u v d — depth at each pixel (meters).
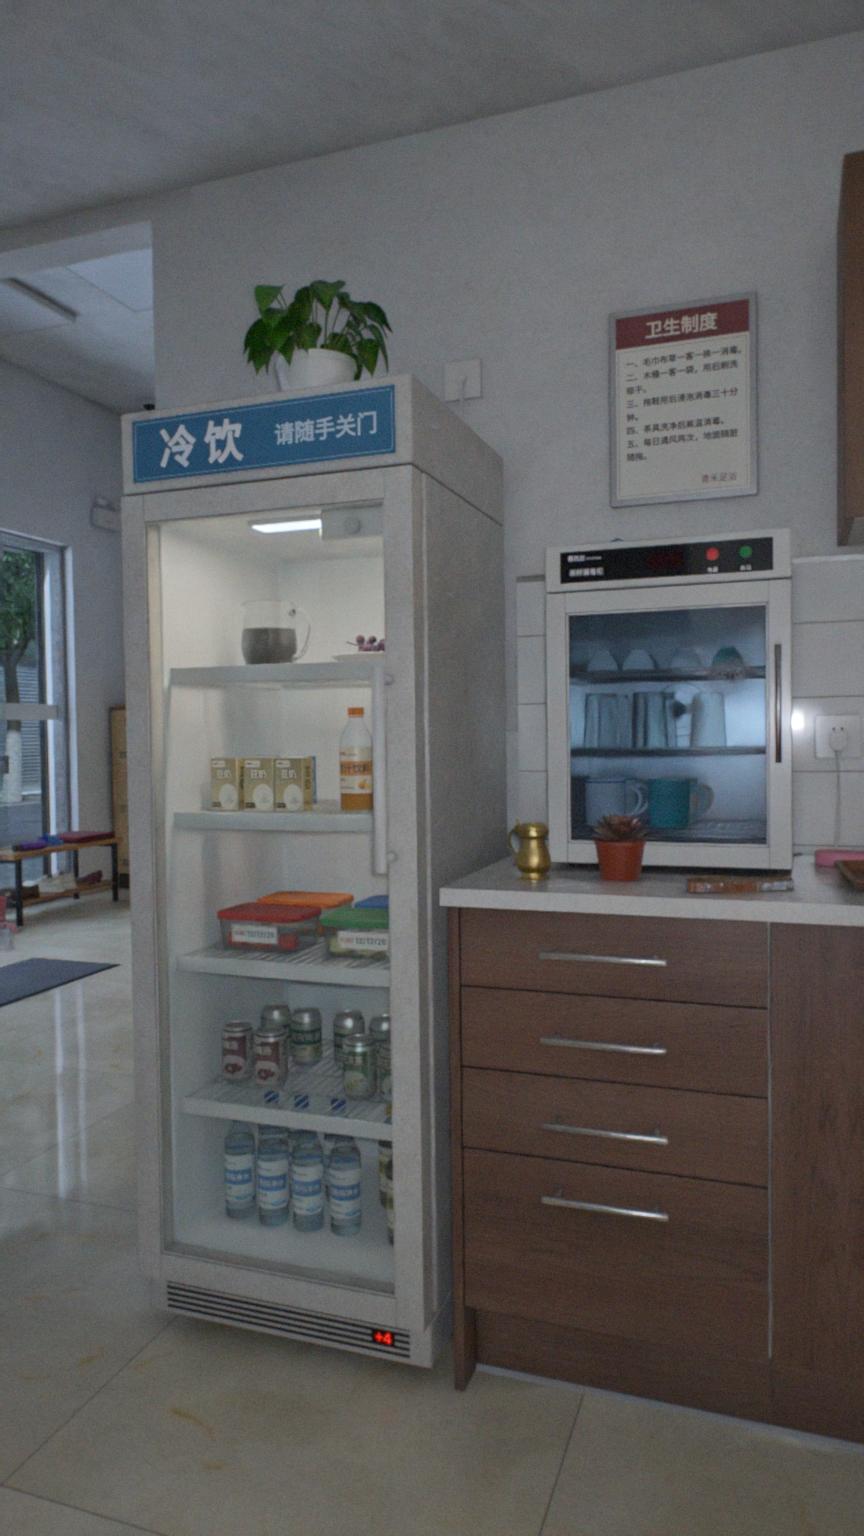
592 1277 1.637
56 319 5.740
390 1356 1.761
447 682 1.827
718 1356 1.636
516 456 2.209
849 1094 1.494
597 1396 1.705
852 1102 1.493
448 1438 1.608
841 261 1.781
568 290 2.158
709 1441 1.593
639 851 1.708
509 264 2.201
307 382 1.908
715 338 2.045
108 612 7.459
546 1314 1.666
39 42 1.949
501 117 2.196
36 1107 3.074
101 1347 1.861
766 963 1.528
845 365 1.711
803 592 2.010
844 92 1.962
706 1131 1.567
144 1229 1.890
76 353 6.386
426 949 1.719
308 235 2.363
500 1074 1.679
